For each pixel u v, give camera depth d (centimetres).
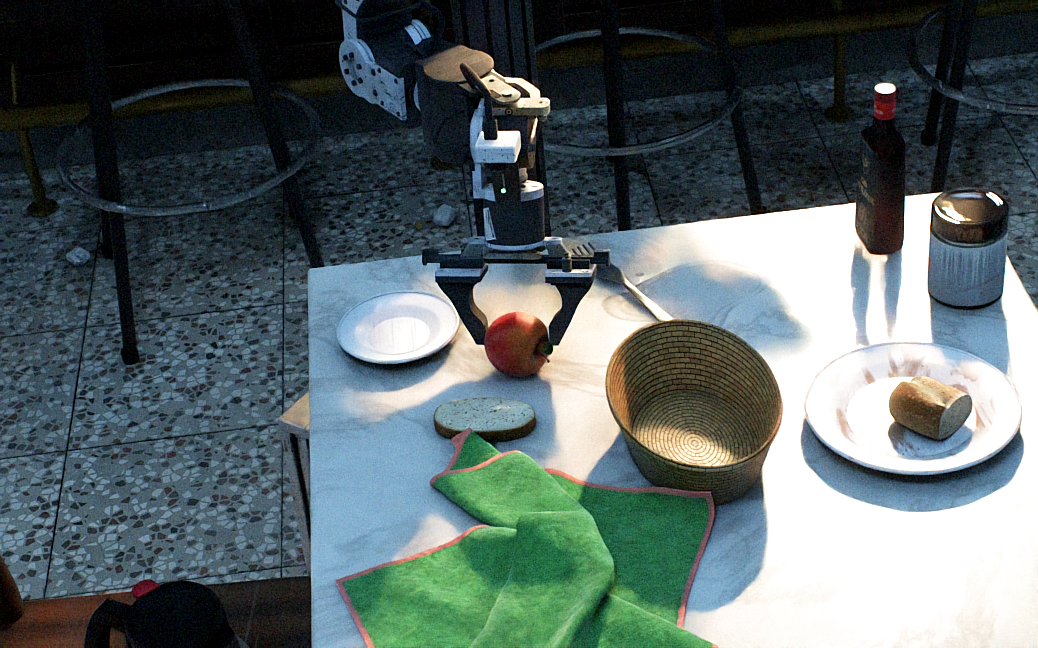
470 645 155.6
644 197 350.1
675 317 192.2
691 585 161.1
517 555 162.8
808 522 166.6
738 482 166.6
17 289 341.4
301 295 333.1
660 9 367.7
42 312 335.0
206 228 352.9
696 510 167.6
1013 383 179.8
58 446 304.5
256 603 206.1
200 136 373.7
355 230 348.6
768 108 372.4
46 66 363.9
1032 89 370.4
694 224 205.5
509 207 179.7
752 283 195.9
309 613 204.3
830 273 196.3
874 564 161.8
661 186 352.7
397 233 346.7
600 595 157.2
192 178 367.7
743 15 370.2
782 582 160.9
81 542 285.6
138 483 295.6
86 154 373.5
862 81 378.0
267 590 207.6
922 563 161.5
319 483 175.8
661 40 354.0
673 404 180.3
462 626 159.1
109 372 319.3
